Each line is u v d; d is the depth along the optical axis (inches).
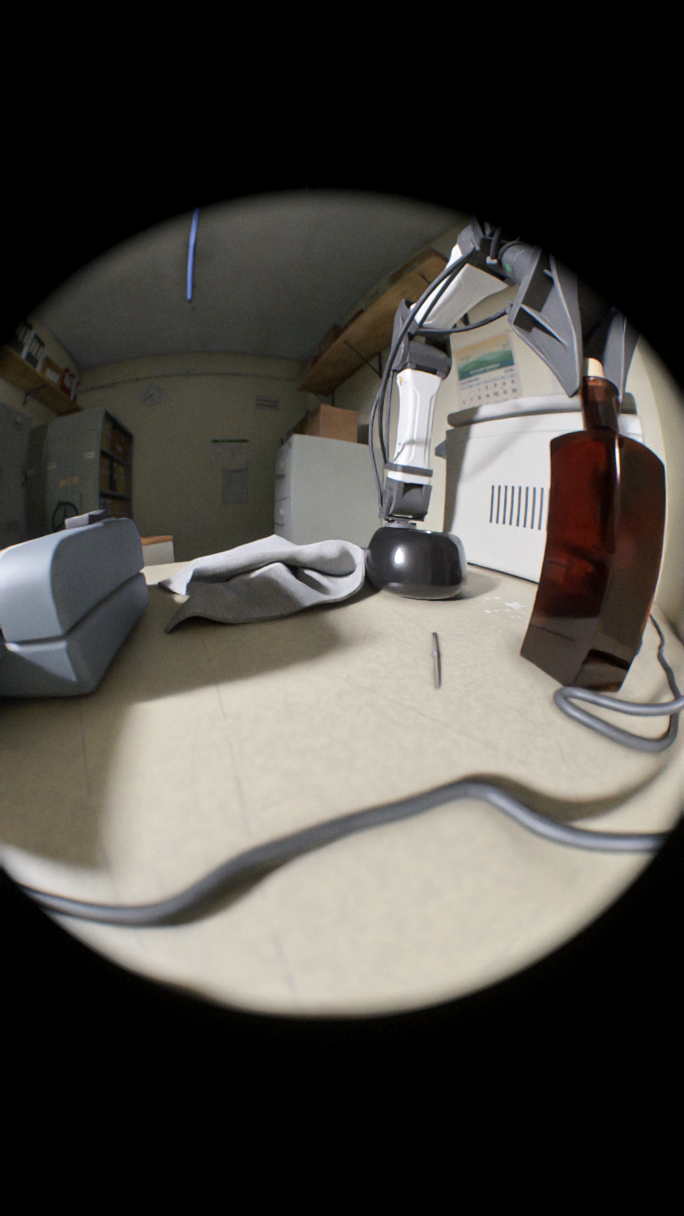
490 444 13.23
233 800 2.11
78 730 2.37
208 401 82.44
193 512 98.01
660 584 10.65
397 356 10.37
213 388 80.71
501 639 5.84
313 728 3.29
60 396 35.13
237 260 22.37
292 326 61.75
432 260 12.07
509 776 2.17
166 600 8.28
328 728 3.29
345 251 22.07
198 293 33.04
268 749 2.88
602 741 2.05
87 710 2.81
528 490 11.67
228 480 99.72
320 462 52.26
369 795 2.26
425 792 2.06
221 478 98.16
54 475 42.00
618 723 2.19
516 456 11.73
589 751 2.01
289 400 96.42
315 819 1.98
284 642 5.72
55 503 45.31
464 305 5.29
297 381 93.79
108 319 26.28
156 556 33.11
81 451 44.43
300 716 3.51
